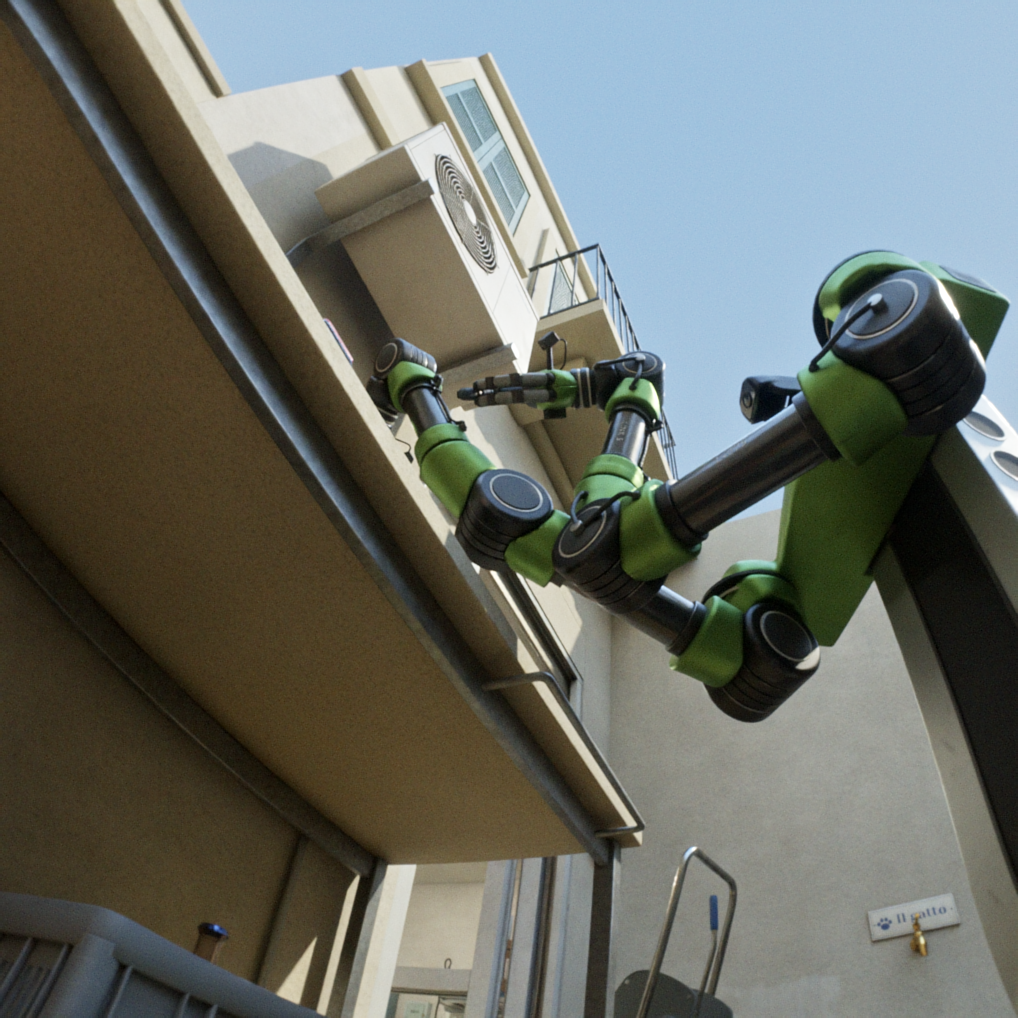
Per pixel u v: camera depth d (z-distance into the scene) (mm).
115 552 766
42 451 679
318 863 1148
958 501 664
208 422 631
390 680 845
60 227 512
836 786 2360
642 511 685
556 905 2090
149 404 624
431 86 2958
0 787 665
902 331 502
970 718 572
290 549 723
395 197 1549
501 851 1131
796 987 1839
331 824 1136
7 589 755
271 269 529
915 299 508
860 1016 1676
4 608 744
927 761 2240
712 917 1381
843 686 2686
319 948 1065
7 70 426
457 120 3447
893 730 2415
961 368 513
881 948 1808
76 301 558
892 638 2740
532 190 5072
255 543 724
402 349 1021
